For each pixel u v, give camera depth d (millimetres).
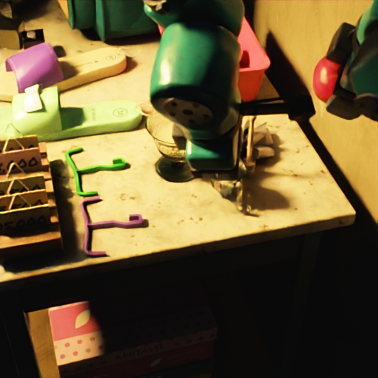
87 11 1206
